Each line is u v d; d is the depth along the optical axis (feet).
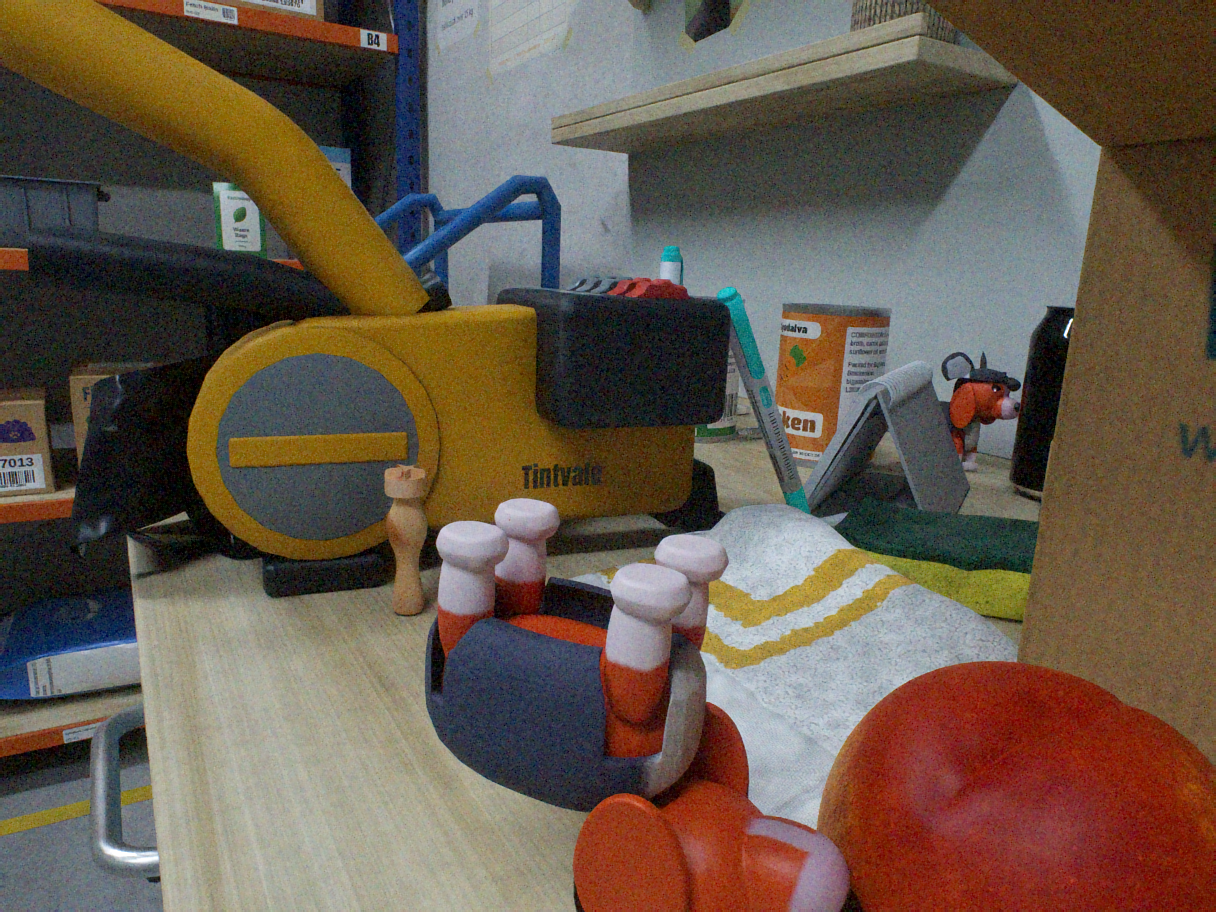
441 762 0.724
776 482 1.763
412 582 1.010
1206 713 0.563
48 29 0.855
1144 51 0.452
